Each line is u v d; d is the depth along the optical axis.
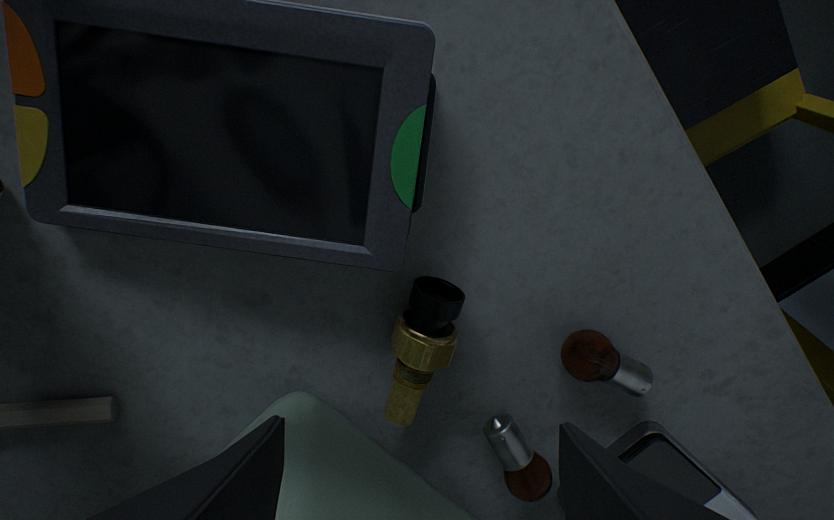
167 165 0.235
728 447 0.334
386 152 0.227
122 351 0.285
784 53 0.913
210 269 0.273
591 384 0.312
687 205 0.278
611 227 0.280
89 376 0.289
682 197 0.277
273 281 0.277
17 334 0.278
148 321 0.280
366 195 0.237
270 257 0.273
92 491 0.314
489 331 0.296
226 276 0.275
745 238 1.310
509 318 0.294
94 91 0.226
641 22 0.881
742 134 1.063
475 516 0.340
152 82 0.224
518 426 0.319
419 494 0.297
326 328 0.289
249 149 0.232
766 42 0.905
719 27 0.892
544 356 0.304
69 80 0.225
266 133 0.229
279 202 0.239
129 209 0.242
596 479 0.120
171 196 0.240
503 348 0.300
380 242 0.241
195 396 0.297
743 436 0.332
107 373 0.289
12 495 0.311
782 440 0.335
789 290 1.250
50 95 0.225
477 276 0.284
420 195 0.257
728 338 0.307
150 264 0.270
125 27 0.216
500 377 0.306
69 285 0.271
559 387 0.311
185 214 0.242
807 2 1.135
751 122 1.056
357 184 0.235
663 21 0.883
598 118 0.260
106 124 0.230
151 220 0.242
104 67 0.223
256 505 0.128
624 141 0.265
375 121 0.226
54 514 0.318
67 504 0.316
